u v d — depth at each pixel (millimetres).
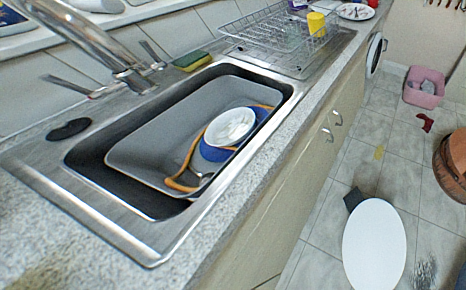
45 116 388
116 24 437
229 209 308
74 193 300
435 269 838
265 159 375
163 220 288
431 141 1351
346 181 1082
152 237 271
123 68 419
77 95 420
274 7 918
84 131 378
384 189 1070
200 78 553
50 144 352
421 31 1487
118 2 448
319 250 845
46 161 330
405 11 1415
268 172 363
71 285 233
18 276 234
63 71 394
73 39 346
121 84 421
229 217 300
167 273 248
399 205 1017
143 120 450
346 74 775
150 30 507
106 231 270
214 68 585
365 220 646
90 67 427
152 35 514
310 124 552
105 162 363
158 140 461
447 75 1714
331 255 837
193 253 265
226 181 335
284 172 475
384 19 1492
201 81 558
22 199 290
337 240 878
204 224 290
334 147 943
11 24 344
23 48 339
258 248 455
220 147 509
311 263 811
